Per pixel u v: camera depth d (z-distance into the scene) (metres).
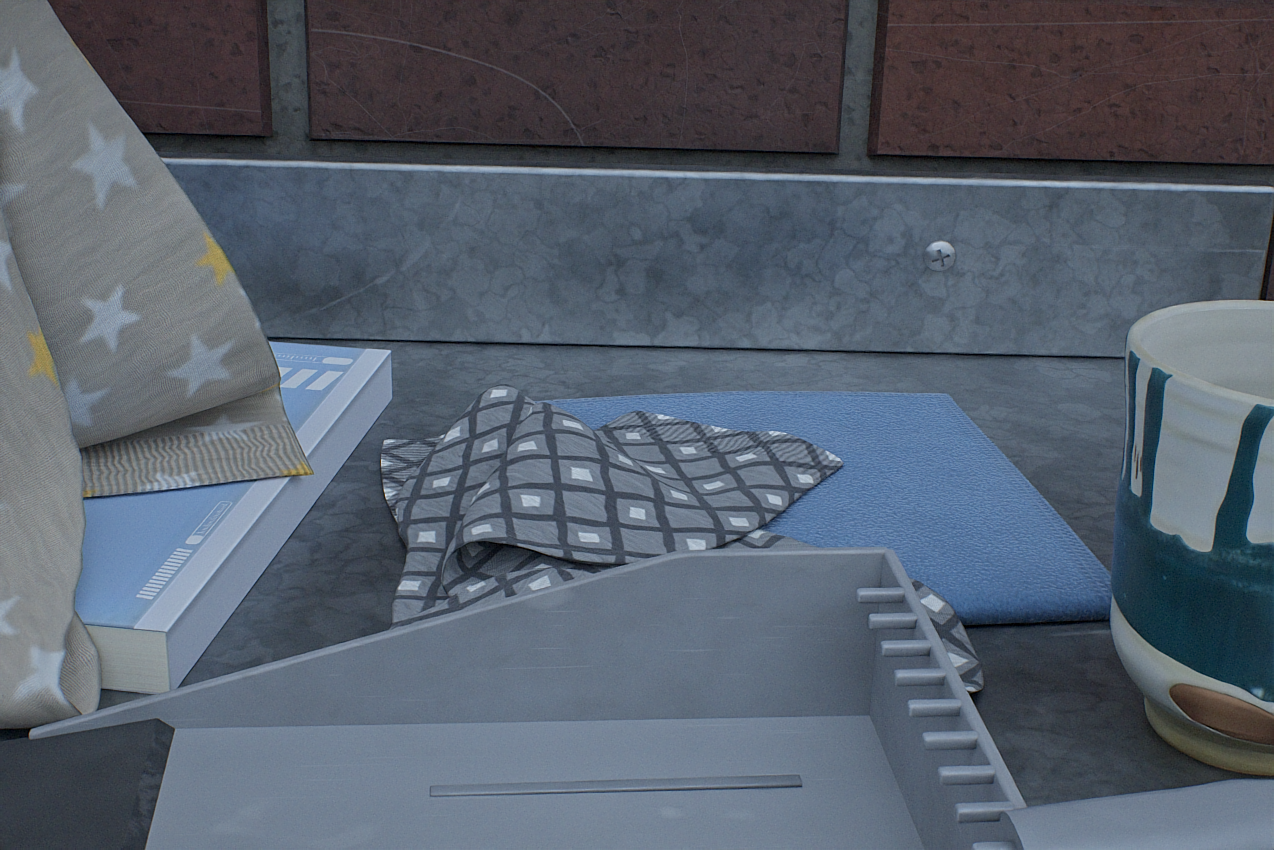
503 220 0.694
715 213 0.694
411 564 0.530
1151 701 0.451
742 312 0.709
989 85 0.702
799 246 0.699
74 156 0.491
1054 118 0.708
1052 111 0.707
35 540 0.472
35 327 0.476
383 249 0.697
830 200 0.693
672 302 0.707
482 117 0.706
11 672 0.438
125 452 0.553
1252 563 0.410
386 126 0.707
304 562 0.534
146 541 0.502
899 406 0.643
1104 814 0.332
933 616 0.499
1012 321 0.712
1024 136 0.710
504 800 0.418
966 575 0.519
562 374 0.685
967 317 0.711
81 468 0.481
